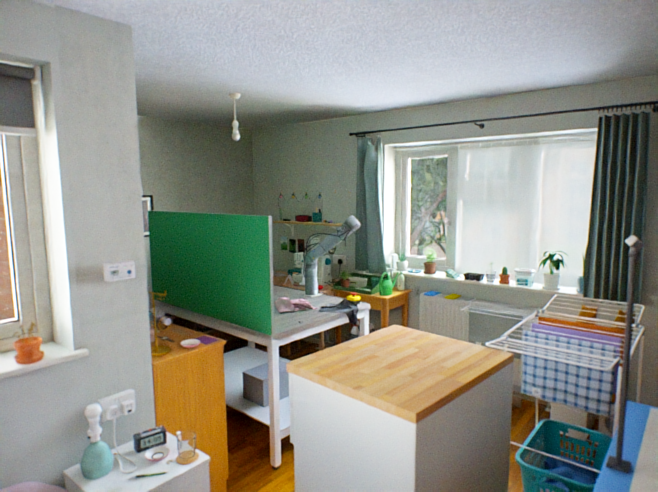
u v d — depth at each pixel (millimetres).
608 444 2598
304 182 4901
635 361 3148
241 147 5234
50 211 1872
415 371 1855
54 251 1888
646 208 3022
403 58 2492
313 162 4794
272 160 5173
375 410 1630
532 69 2753
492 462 1973
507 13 1862
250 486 2609
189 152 4722
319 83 3061
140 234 2050
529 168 3644
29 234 1896
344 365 1926
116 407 1962
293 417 1963
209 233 2945
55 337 1977
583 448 2953
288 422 2850
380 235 4155
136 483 1767
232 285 2834
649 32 2111
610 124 3027
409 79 2974
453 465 1723
